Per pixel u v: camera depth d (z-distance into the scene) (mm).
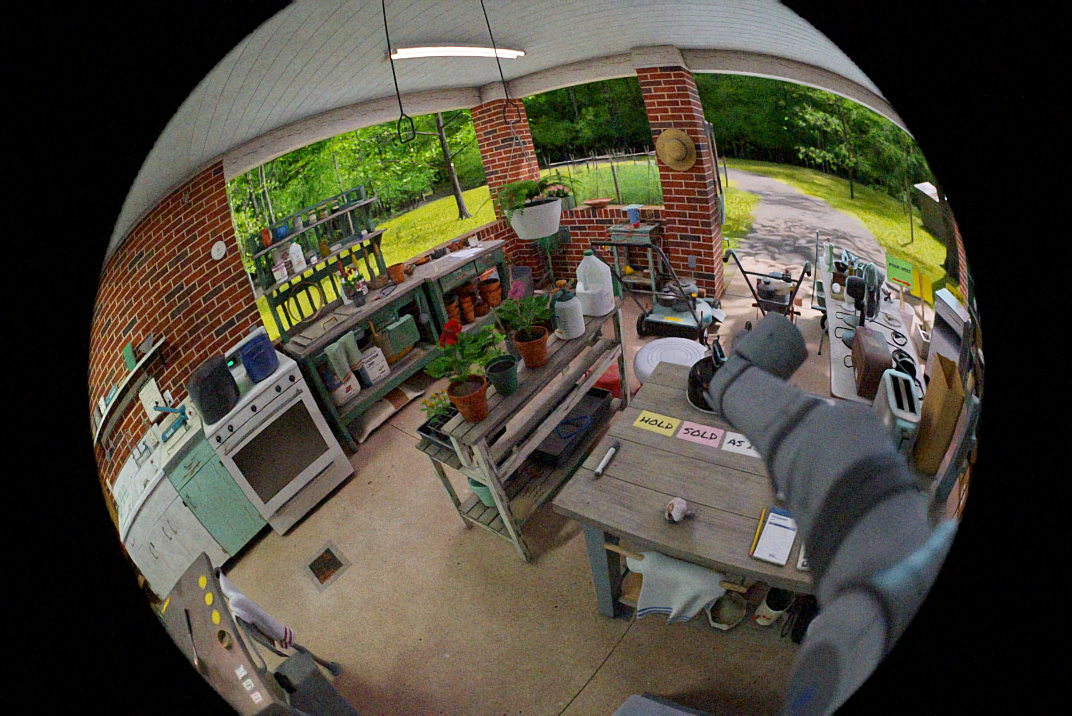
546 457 1910
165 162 752
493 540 1835
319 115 2118
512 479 1903
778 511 752
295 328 2518
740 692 854
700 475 934
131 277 1119
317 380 2298
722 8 913
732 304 3368
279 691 670
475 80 2929
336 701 850
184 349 1749
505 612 1476
